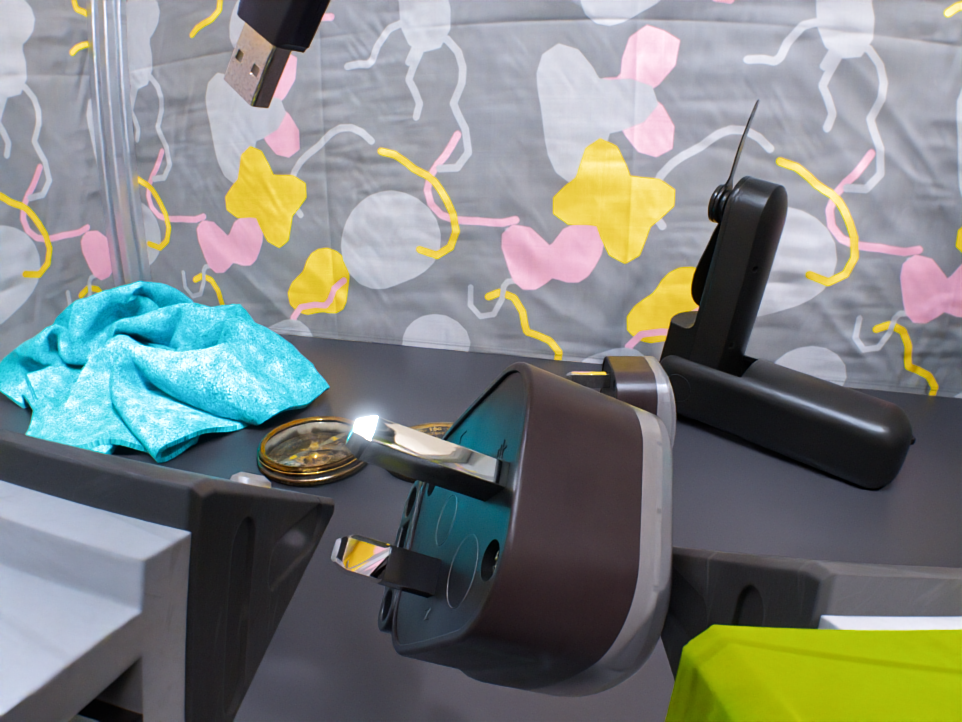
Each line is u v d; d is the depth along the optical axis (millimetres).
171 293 463
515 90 437
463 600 84
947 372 415
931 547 255
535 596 76
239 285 566
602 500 86
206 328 432
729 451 355
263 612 69
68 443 327
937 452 341
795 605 53
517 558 76
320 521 96
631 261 459
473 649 82
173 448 346
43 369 400
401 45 447
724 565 70
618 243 457
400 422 396
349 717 185
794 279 428
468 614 81
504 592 75
